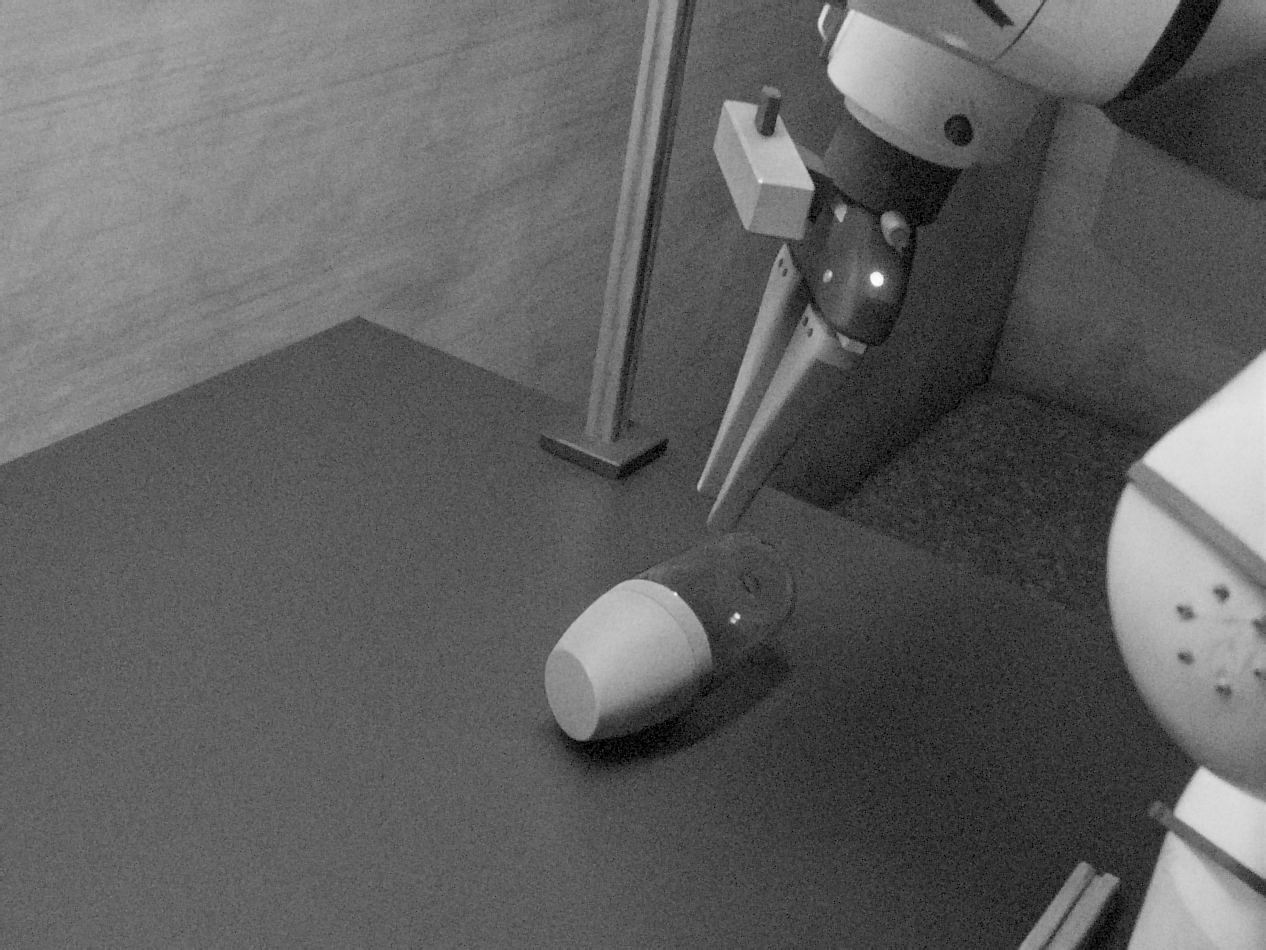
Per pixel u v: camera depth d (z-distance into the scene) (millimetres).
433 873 866
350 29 1451
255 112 1391
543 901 861
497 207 1725
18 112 1195
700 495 1216
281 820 882
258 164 1414
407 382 1292
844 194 859
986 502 2918
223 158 1378
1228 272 1625
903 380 2913
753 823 933
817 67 2224
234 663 983
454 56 1583
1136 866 949
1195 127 1618
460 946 828
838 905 889
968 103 803
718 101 2033
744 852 913
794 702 1029
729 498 918
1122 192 1701
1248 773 436
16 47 1175
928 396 3052
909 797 971
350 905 840
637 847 904
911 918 889
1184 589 427
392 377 1296
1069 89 725
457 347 1751
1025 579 2728
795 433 890
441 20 1549
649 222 1170
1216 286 1637
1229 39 1578
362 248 1566
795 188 811
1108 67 708
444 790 919
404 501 1153
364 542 1105
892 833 943
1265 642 413
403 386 1286
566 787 935
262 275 1465
